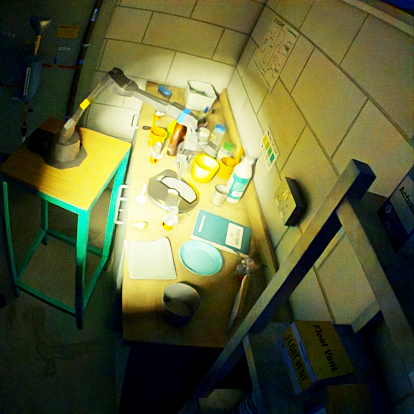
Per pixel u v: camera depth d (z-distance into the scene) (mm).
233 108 1968
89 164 1332
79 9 1499
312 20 1254
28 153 1212
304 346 612
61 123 1435
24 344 1457
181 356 1019
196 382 1184
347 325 799
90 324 1762
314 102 1169
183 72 2035
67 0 1430
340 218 473
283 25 1503
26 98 1638
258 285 1229
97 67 1849
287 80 1384
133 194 1281
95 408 1441
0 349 1342
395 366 700
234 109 1948
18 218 1961
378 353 755
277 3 1633
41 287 1748
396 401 671
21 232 1908
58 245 2000
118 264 1468
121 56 1847
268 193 1392
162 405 1323
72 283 1877
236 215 1443
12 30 1439
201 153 1657
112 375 1621
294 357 634
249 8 1810
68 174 1242
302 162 1192
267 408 577
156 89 1961
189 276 1133
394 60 817
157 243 1140
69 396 1410
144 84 2028
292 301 1123
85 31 1624
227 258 1258
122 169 1587
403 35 782
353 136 956
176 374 1109
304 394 622
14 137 1949
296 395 615
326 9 1162
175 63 1979
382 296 381
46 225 1858
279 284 590
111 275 2046
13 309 1550
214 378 812
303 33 1312
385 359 731
